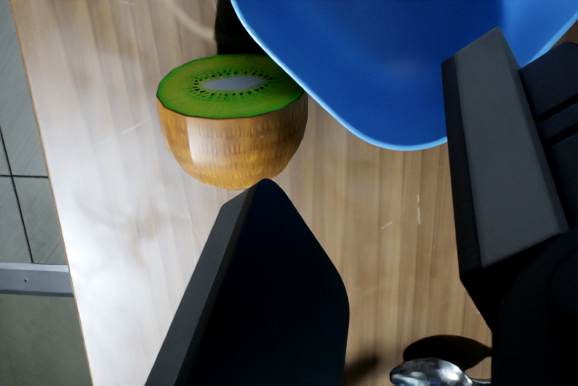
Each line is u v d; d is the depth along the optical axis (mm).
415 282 281
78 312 314
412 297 285
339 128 253
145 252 293
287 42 205
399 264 278
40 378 1417
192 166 209
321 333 77
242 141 199
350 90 216
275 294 72
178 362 57
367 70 226
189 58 248
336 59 221
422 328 291
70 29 249
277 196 82
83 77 258
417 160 255
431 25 223
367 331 296
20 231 1242
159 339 315
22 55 257
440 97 216
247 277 68
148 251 292
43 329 1351
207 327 59
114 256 296
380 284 284
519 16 203
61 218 290
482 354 294
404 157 255
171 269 295
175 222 283
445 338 292
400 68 227
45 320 1339
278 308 71
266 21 202
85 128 268
